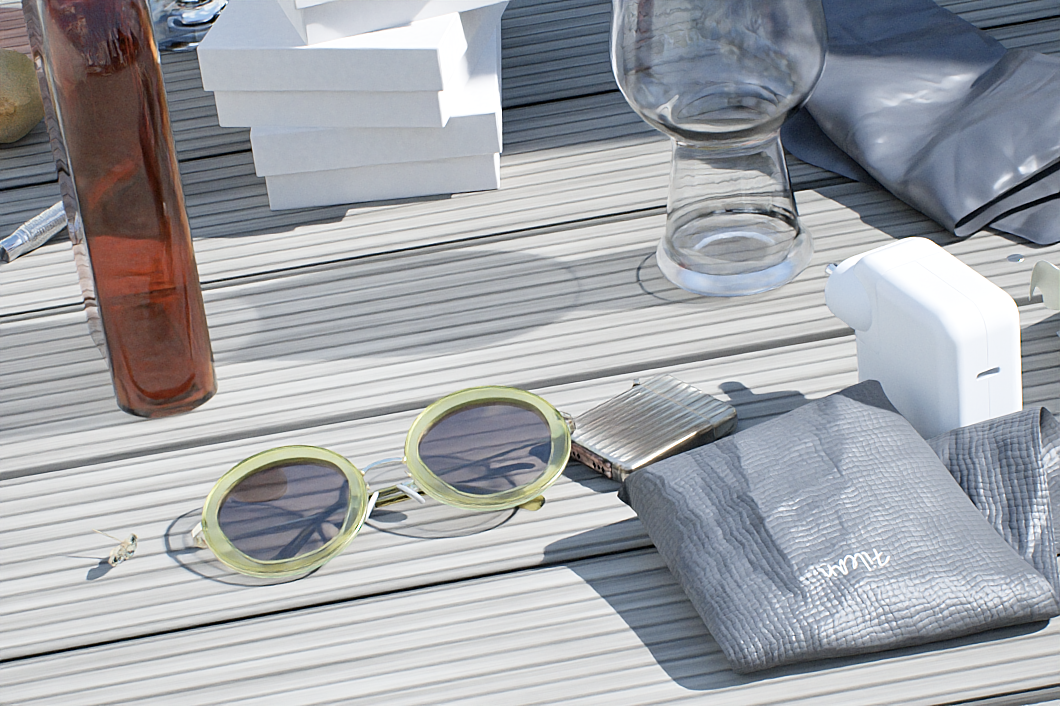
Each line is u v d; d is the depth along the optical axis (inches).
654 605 43.32
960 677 41.21
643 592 43.62
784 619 41.50
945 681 41.17
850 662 41.73
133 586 45.14
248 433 48.69
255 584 44.85
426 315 51.00
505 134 56.38
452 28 53.27
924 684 41.16
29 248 54.19
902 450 43.74
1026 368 47.68
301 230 54.02
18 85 57.02
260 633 43.75
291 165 54.15
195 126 58.01
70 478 47.86
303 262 53.04
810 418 44.22
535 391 48.62
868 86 54.01
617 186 54.19
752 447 43.90
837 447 43.66
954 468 43.87
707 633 42.63
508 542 45.08
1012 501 43.39
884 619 41.51
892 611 41.54
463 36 53.97
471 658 42.71
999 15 58.42
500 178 54.92
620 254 52.08
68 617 44.64
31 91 57.17
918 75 54.69
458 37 53.66
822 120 53.84
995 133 51.76
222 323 51.48
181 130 57.92
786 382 48.06
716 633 41.65
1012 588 41.66
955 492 43.27
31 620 44.67
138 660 43.51
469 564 44.70
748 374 48.38
